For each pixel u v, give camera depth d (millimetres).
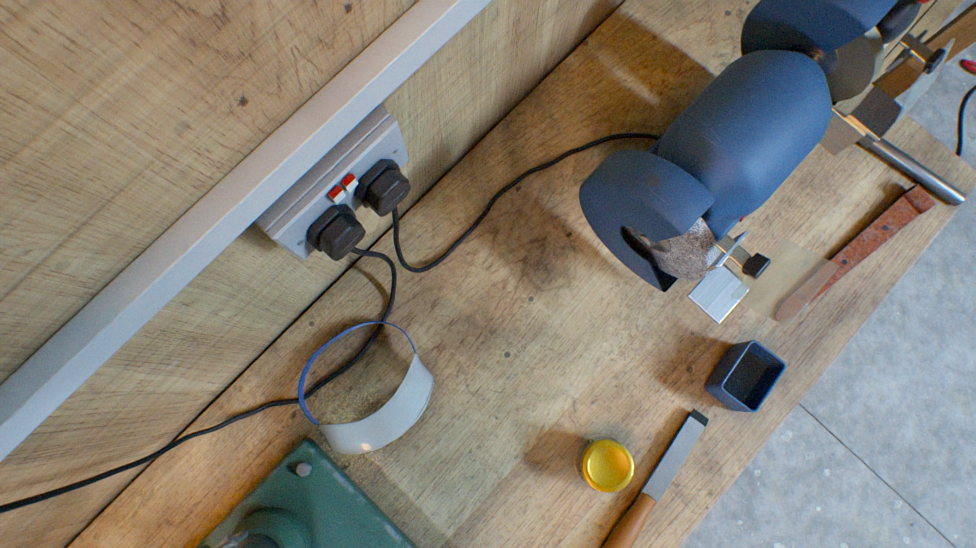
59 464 567
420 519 753
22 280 352
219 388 768
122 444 653
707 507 761
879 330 1636
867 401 1601
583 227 824
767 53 638
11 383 406
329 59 431
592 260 816
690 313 805
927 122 1750
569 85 862
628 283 811
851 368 1616
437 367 787
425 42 470
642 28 880
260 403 775
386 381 783
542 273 812
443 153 776
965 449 1582
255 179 435
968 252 1680
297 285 716
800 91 612
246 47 357
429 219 823
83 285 400
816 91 616
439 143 737
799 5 640
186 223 428
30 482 547
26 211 317
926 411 1599
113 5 270
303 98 442
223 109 382
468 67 635
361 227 534
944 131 1746
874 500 1555
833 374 1613
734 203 629
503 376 786
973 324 1643
